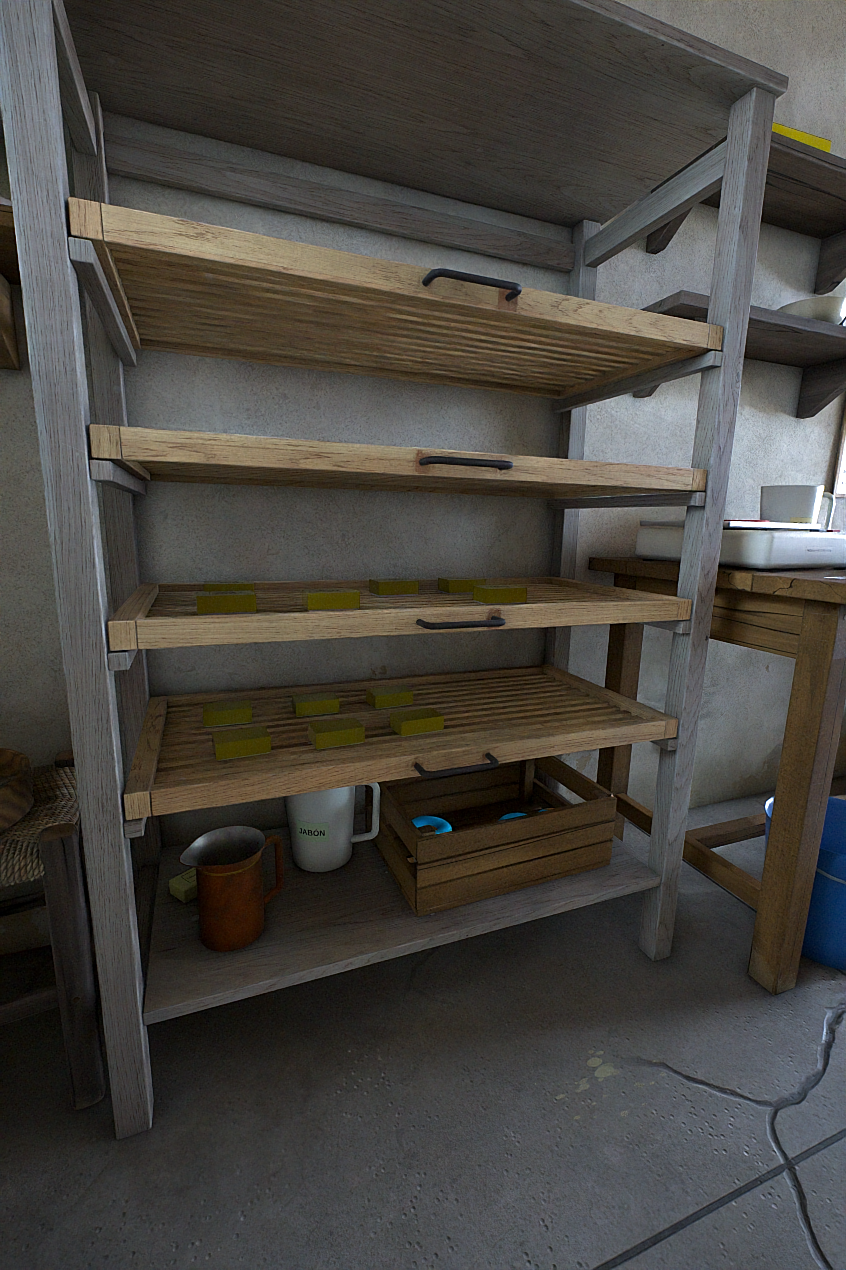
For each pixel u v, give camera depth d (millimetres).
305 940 919
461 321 846
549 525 1393
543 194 1131
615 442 1415
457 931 949
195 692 1161
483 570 1351
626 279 1338
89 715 676
